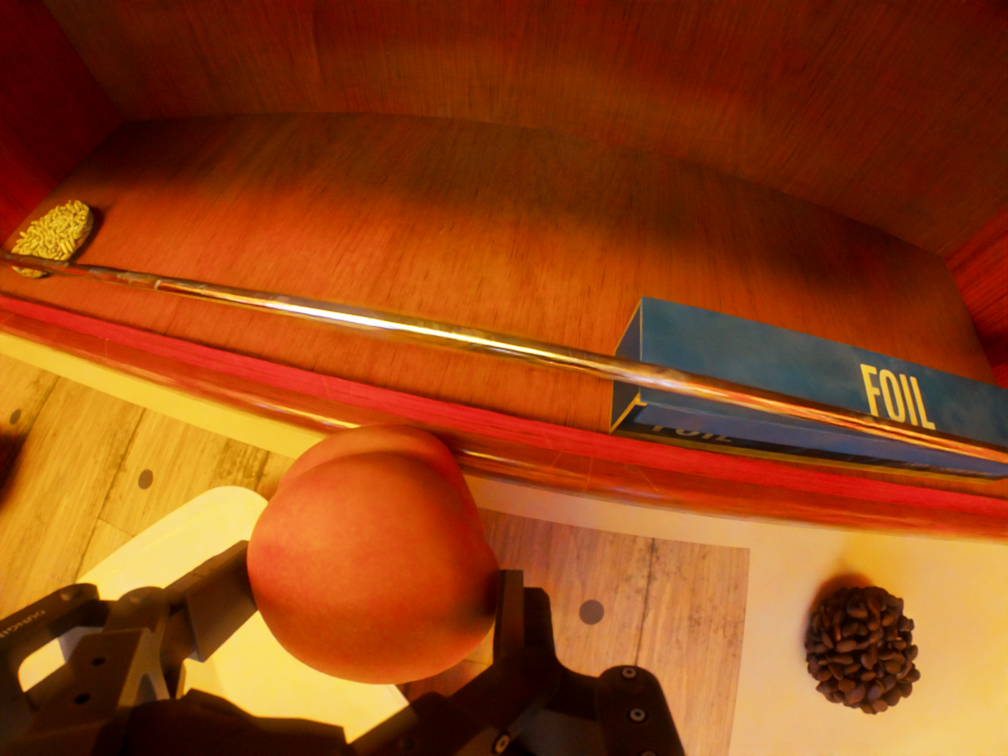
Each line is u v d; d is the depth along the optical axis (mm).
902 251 309
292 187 289
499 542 197
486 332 136
